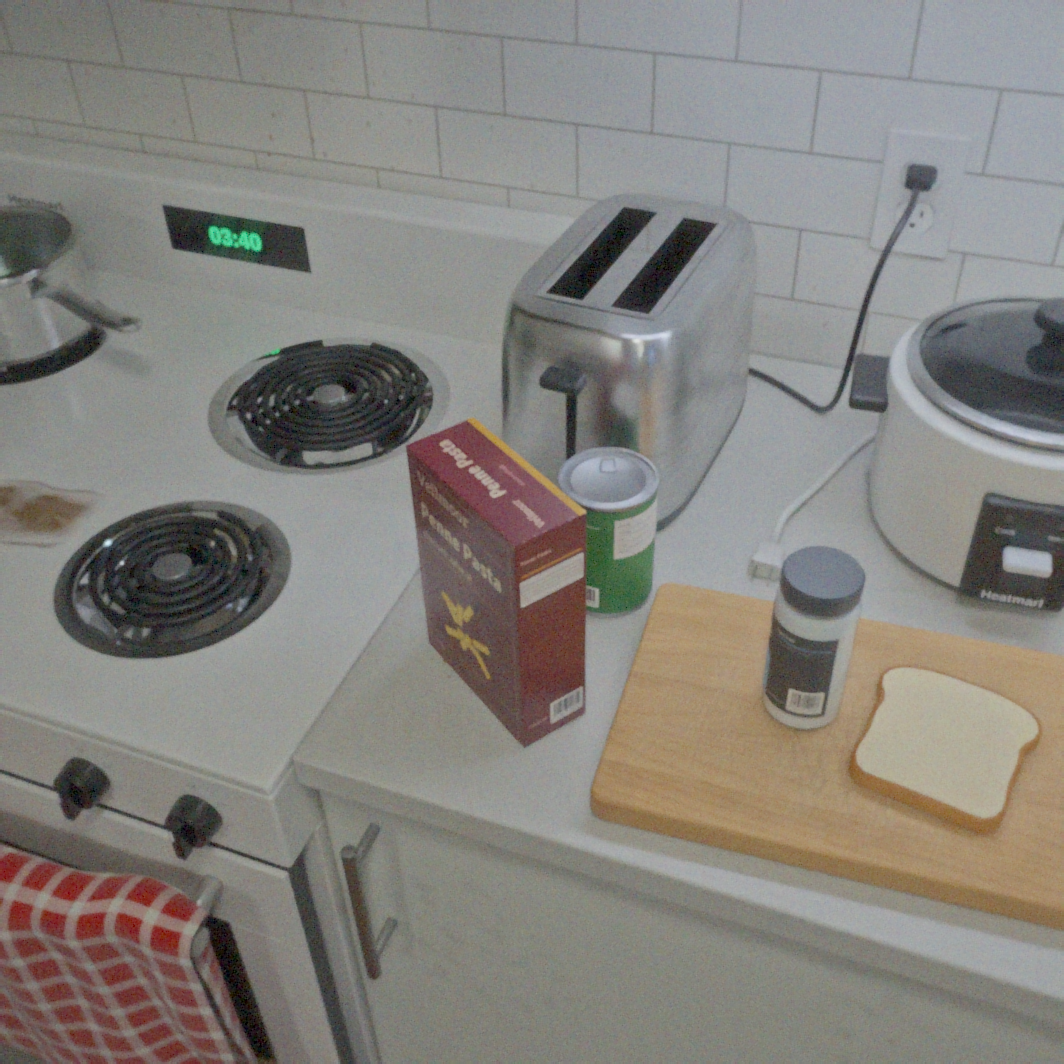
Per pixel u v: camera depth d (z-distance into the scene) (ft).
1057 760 2.636
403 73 3.918
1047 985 2.316
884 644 2.916
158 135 4.440
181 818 2.850
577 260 3.303
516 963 3.136
